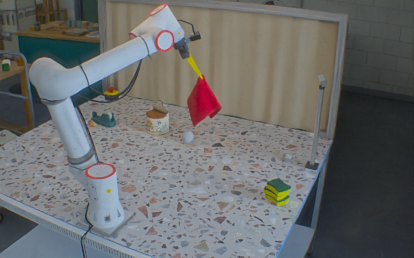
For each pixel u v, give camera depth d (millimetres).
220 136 2380
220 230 1610
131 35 1582
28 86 2991
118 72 2914
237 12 2397
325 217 3095
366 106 5238
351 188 3465
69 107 1505
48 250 2349
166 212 1712
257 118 2580
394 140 4328
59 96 1354
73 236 1588
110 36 2853
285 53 2359
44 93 1365
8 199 1745
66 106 1492
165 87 2785
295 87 2395
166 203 1772
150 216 1683
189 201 1789
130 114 2649
